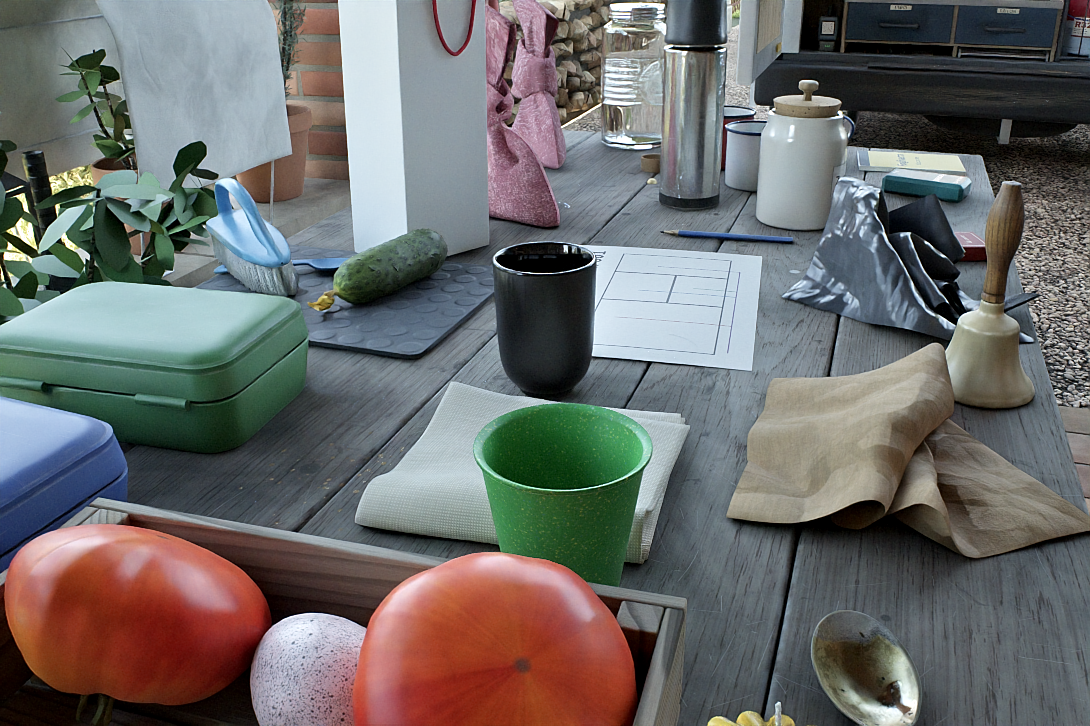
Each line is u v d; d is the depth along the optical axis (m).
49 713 0.422
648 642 0.388
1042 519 0.560
